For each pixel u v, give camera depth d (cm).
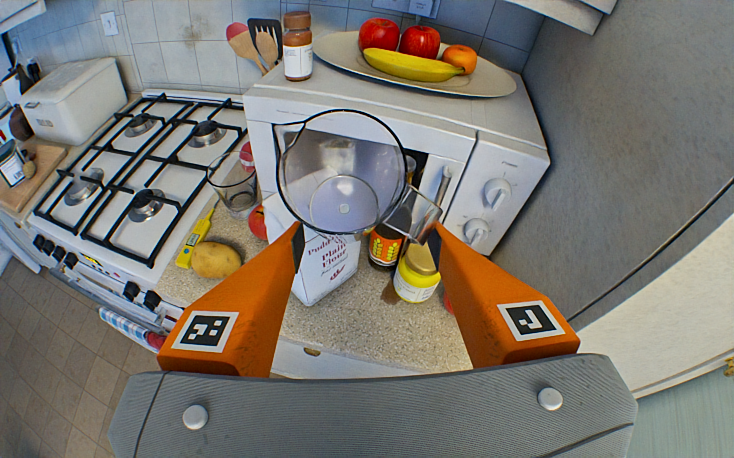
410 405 5.7
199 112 72.8
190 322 7.4
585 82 34.7
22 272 91.6
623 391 6.1
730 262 16.4
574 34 38.8
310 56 37.8
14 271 88.6
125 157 57.5
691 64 16.4
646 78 22.4
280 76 40.3
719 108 14.1
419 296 49.2
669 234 18.6
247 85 73.6
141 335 67.0
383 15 57.5
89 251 41.5
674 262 17.8
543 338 8.1
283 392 5.6
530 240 44.4
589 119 33.0
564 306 31.3
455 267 12.4
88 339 94.1
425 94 43.9
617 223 25.3
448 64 43.7
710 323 26.1
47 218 39.7
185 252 45.6
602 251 26.9
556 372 6.6
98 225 45.2
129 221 48.2
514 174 43.0
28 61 50.0
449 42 61.2
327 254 39.9
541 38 53.8
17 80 41.9
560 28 44.4
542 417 5.5
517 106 48.7
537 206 44.4
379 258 50.3
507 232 54.9
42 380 70.1
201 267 42.3
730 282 19.5
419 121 39.0
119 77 61.1
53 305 93.3
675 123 18.8
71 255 42.9
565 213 35.7
